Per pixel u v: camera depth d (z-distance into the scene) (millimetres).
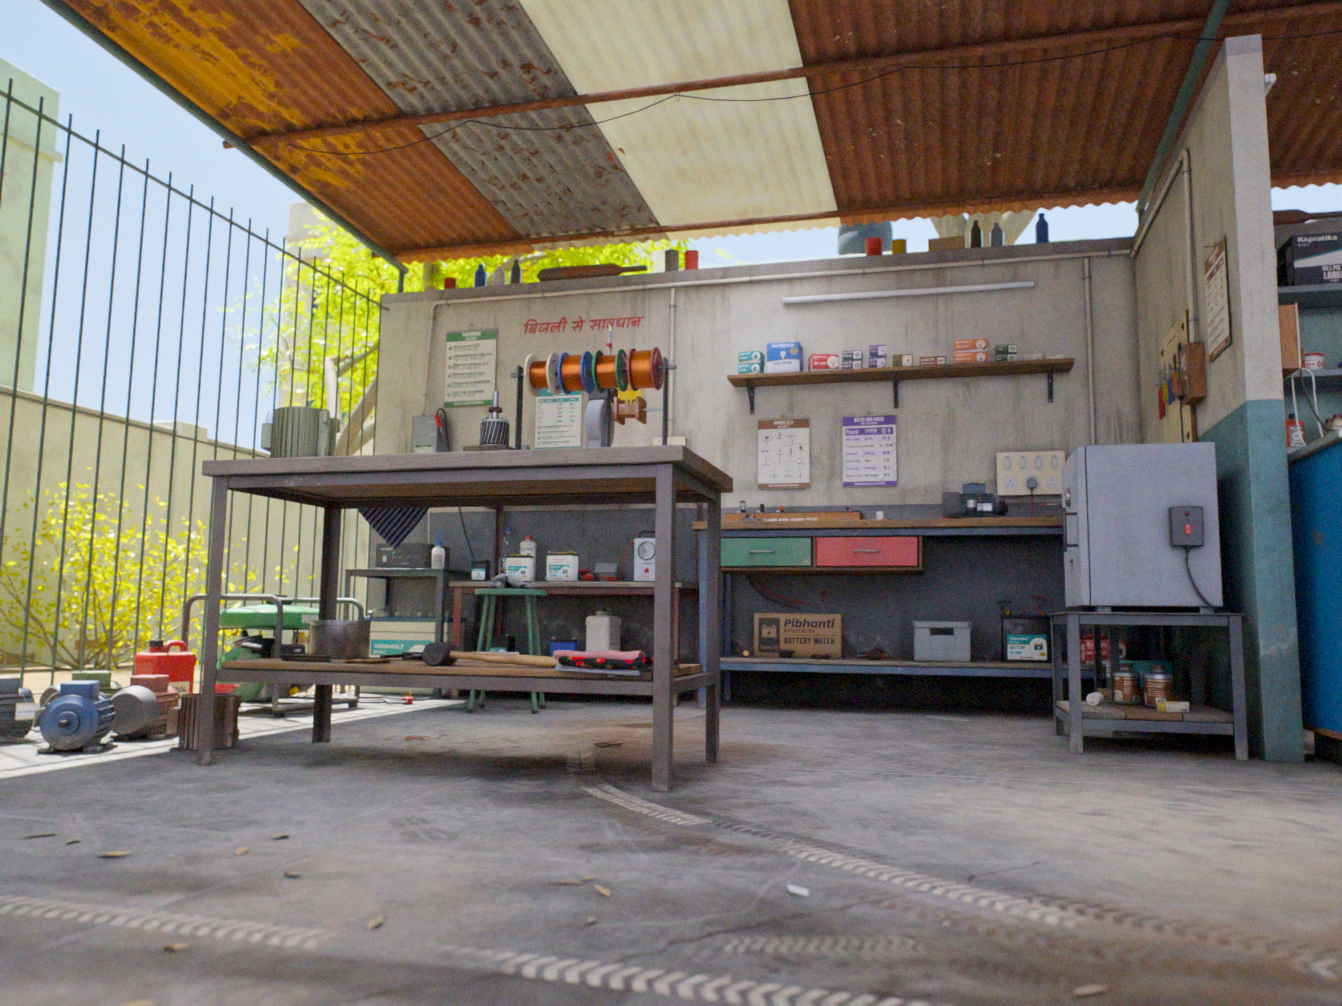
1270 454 3021
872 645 4908
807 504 5068
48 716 2779
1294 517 3109
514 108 4249
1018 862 1645
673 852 1689
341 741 3145
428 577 5496
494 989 1051
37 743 2986
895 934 1255
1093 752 3100
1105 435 4749
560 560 4890
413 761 2726
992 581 4802
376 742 3132
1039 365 4704
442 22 3787
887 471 4978
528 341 5561
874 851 1714
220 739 2929
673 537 2379
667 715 2314
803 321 5182
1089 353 4791
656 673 2332
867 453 5013
